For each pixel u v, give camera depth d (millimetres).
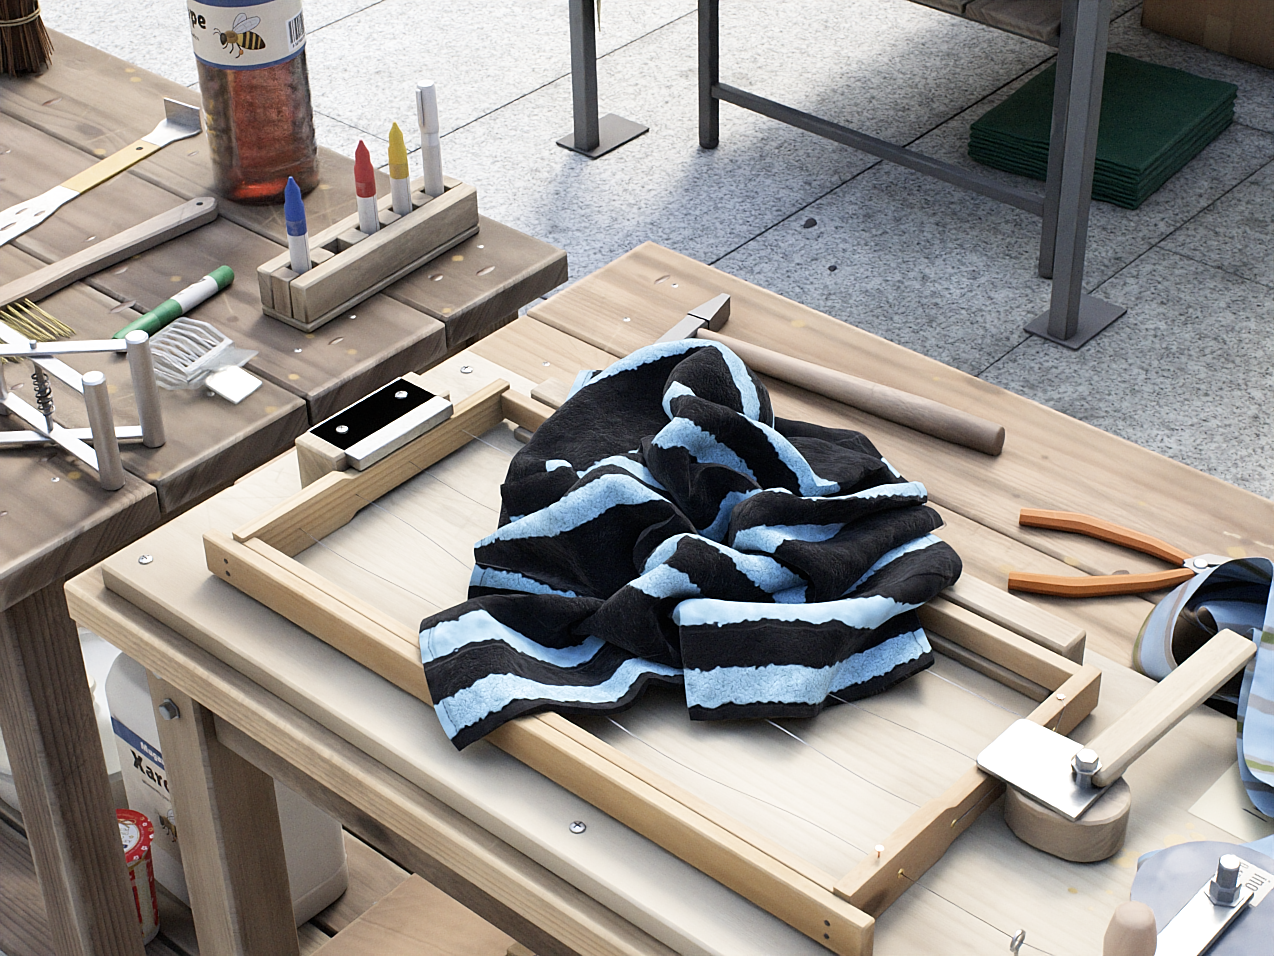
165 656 1325
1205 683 1175
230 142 1806
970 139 3588
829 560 1259
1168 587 1348
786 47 3877
